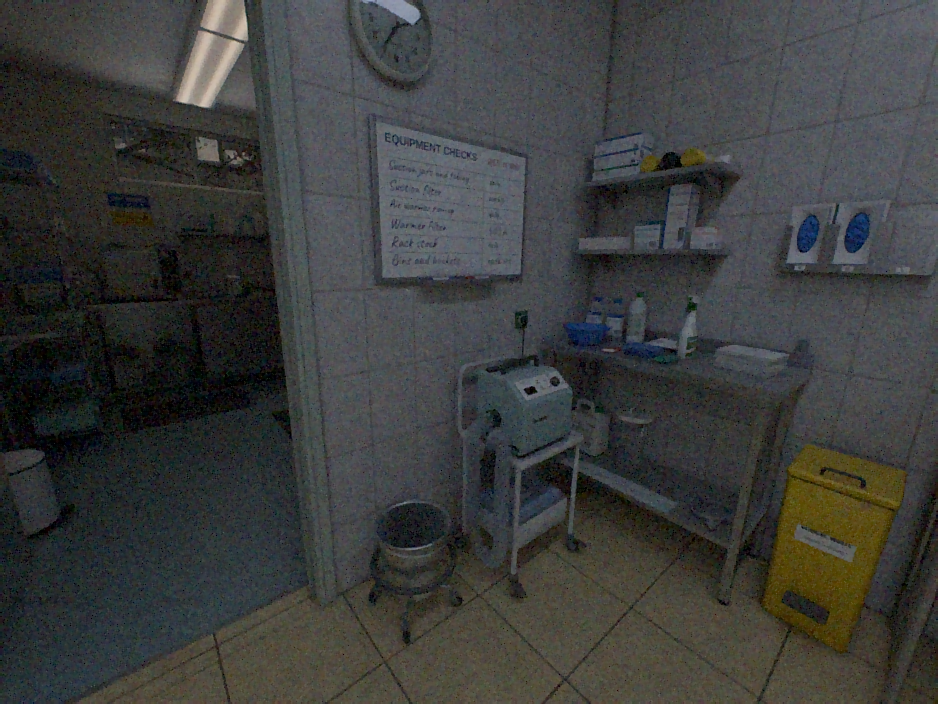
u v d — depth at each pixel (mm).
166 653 1333
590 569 1714
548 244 1965
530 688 1239
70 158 3385
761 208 1612
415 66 1321
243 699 1199
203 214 4046
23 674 1265
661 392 2045
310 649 1352
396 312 1484
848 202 1370
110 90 3457
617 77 1975
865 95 1350
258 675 1267
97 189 3524
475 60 1490
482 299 1752
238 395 3753
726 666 1315
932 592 1013
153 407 3438
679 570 1716
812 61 1436
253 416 3284
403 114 1349
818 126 1449
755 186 1617
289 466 2516
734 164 1660
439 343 1645
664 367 1558
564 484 2354
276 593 1573
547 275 2006
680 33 1739
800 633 1435
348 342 1384
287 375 1345
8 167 2240
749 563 1761
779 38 1495
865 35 1330
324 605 1522
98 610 1491
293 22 1095
